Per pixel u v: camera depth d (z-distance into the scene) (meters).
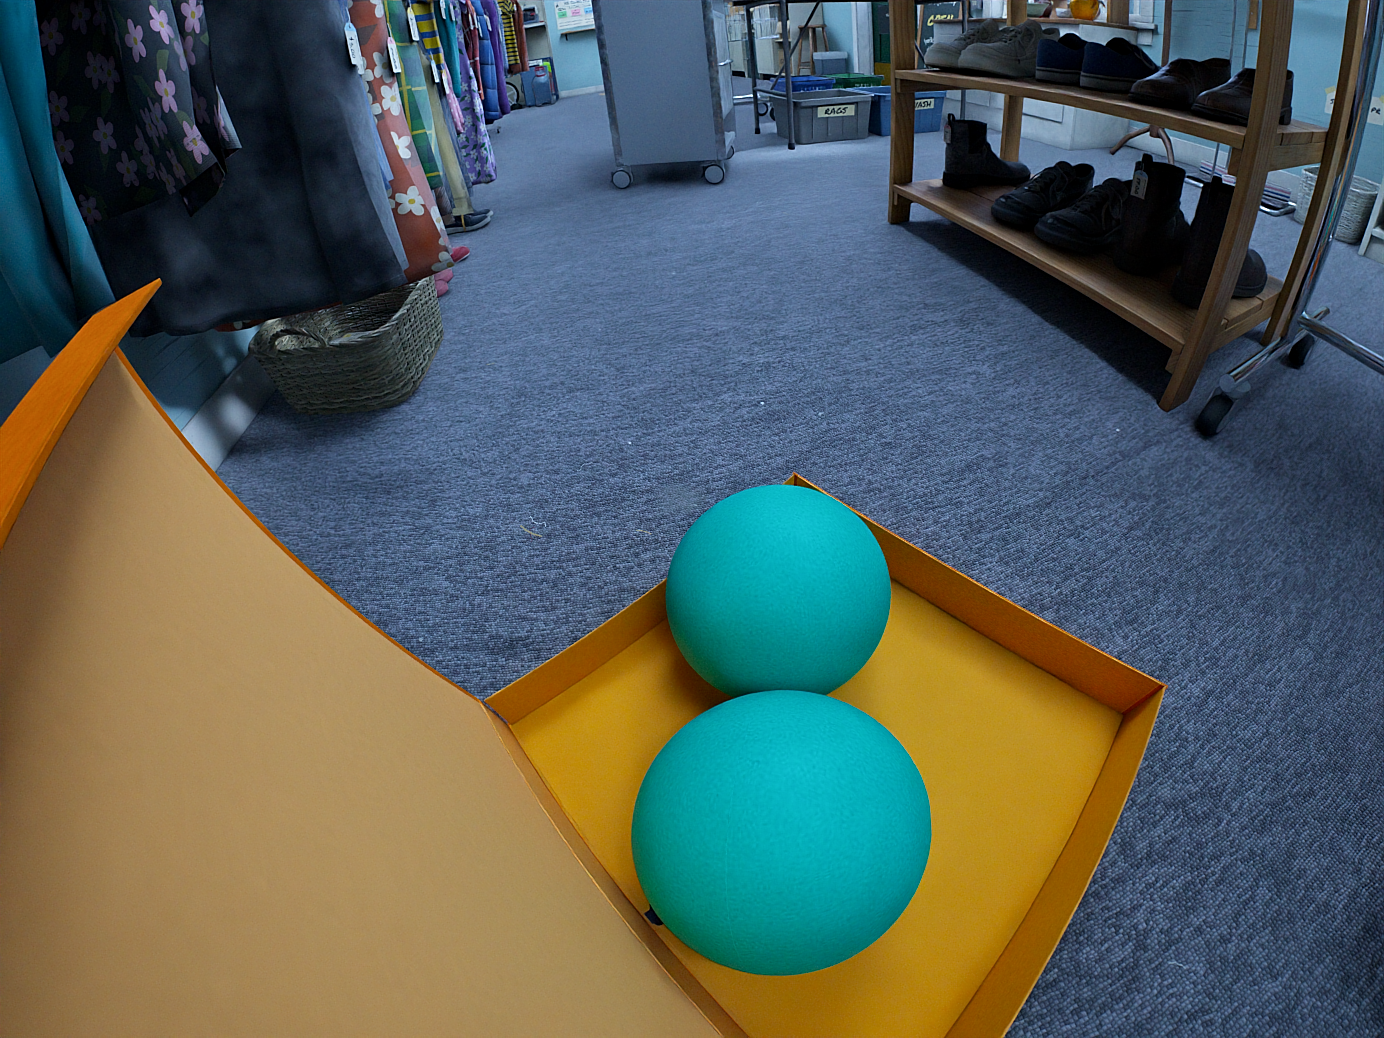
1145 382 0.559
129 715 0.053
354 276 0.494
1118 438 0.490
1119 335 0.668
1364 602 0.171
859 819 0.148
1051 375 0.628
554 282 1.162
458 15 1.215
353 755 0.120
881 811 0.152
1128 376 0.580
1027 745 0.238
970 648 0.330
